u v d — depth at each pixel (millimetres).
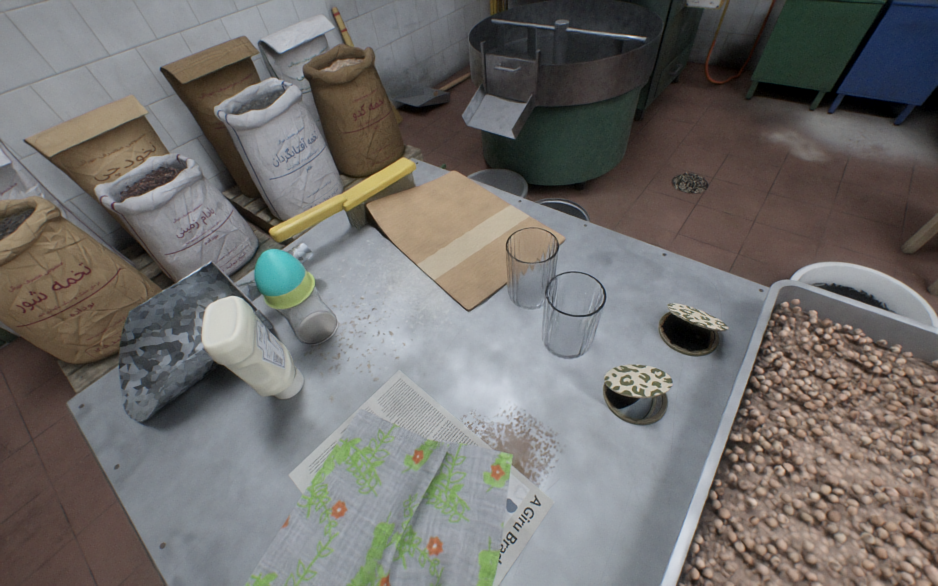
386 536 366
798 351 440
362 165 1977
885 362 417
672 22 1987
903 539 310
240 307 389
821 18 1954
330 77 1661
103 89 1583
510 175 1876
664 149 2133
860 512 330
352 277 606
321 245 664
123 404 498
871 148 1953
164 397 450
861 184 1791
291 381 453
